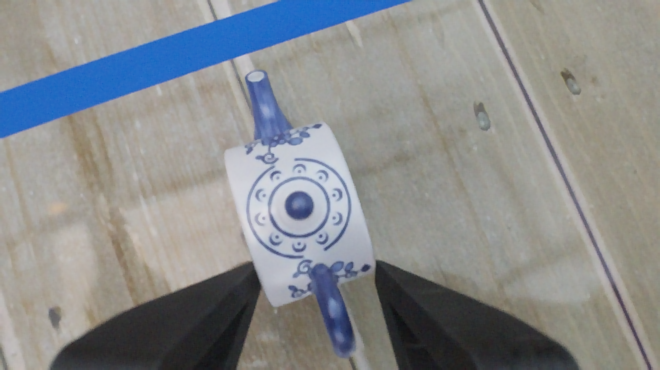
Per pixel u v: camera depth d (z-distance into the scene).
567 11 0.184
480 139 0.170
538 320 0.161
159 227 0.154
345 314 0.115
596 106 0.177
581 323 0.162
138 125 0.160
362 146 0.166
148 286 0.151
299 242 0.125
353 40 0.173
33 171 0.153
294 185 0.126
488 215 0.166
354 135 0.166
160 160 0.158
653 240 0.170
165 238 0.154
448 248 0.162
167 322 0.081
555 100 0.176
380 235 0.161
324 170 0.129
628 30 0.185
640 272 0.167
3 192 0.151
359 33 0.173
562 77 0.178
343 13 0.174
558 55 0.180
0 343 0.143
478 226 0.164
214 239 0.155
